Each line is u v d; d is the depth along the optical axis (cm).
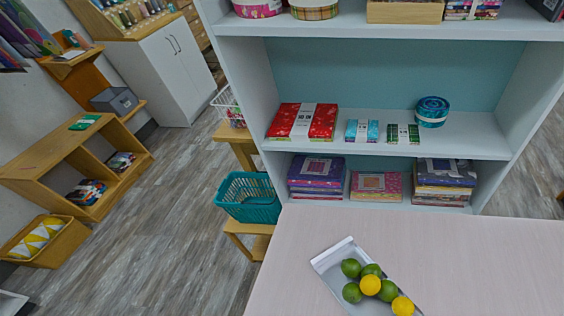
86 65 195.9
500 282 69.0
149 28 208.7
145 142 248.4
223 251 172.1
